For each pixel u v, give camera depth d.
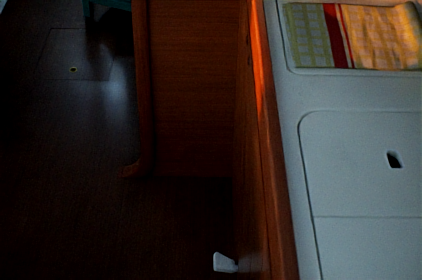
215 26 1.777
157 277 1.825
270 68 1.011
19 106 2.421
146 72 1.862
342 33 1.126
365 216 0.800
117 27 2.879
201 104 1.953
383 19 1.167
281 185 0.809
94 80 2.561
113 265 1.854
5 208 2.017
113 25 2.892
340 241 0.767
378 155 0.888
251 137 1.252
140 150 2.243
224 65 1.861
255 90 1.100
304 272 0.729
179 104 1.953
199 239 1.937
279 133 0.889
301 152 0.901
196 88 1.914
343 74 1.039
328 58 1.062
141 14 1.739
